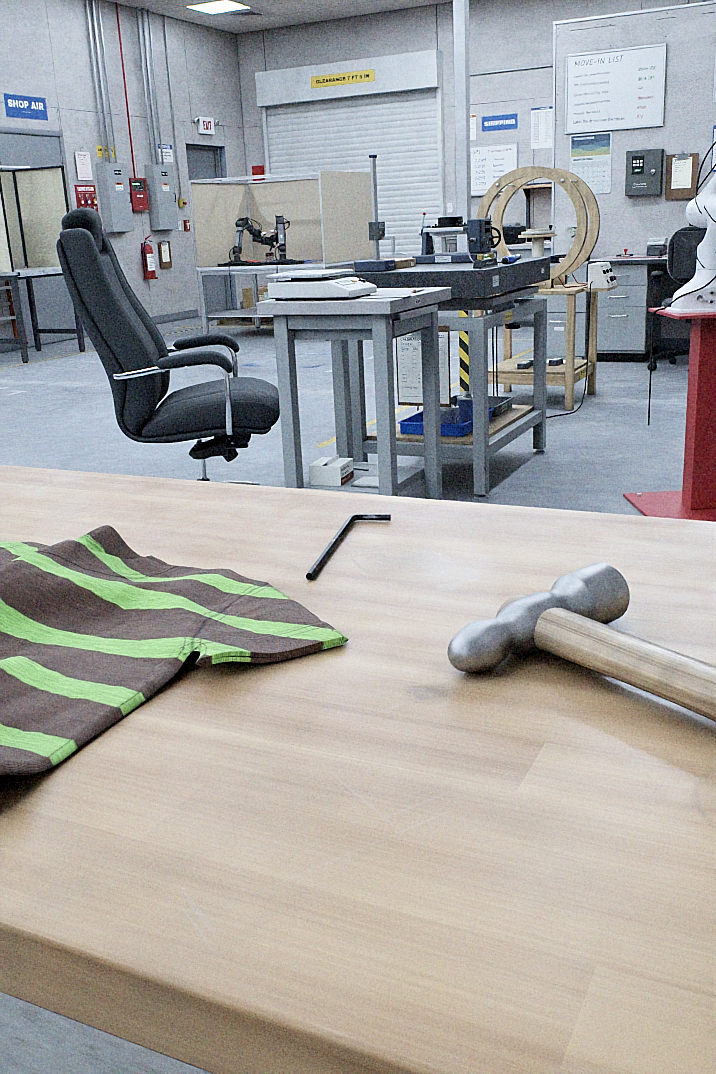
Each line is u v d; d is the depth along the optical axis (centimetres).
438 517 69.3
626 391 626.9
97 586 53.4
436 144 1258.3
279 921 29.9
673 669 40.2
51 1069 31.9
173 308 1267.0
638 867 31.5
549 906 30.0
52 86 1047.9
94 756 39.9
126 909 30.8
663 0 1105.3
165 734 41.4
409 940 28.8
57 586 52.8
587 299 745.8
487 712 41.8
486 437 399.2
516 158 1220.9
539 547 62.0
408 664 46.7
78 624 51.7
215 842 33.9
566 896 30.4
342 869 32.2
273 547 64.6
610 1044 24.9
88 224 340.6
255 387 365.8
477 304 396.0
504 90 1206.2
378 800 35.9
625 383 655.6
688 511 371.6
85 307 336.8
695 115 735.3
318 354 878.2
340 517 70.5
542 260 443.5
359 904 30.5
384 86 1248.5
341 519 70.0
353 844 33.4
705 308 350.2
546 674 45.0
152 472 479.3
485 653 44.3
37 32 1022.8
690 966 27.3
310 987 27.3
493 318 395.5
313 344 952.5
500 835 33.5
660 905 29.8
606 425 531.8
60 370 859.9
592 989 26.7
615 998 26.3
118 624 51.7
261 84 1319.3
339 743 39.9
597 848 32.6
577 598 47.5
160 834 34.5
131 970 28.5
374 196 397.4
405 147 1276.6
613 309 733.7
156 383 345.8
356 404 418.3
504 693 43.4
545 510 69.6
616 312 733.3
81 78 1084.9
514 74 1196.0
